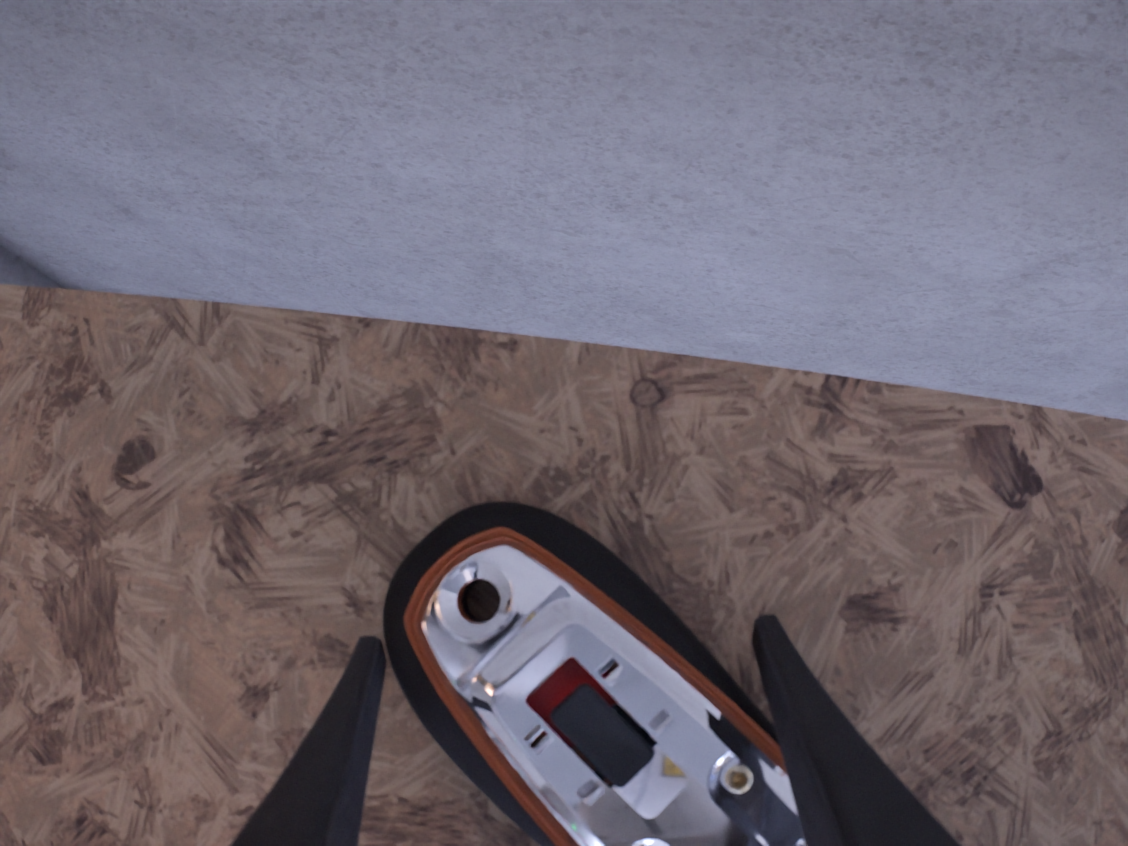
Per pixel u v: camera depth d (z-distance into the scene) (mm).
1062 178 418
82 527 175
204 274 842
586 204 574
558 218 603
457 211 616
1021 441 174
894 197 487
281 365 183
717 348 840
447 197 595
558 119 471
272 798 117
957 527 170
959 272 569
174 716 165
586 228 613
